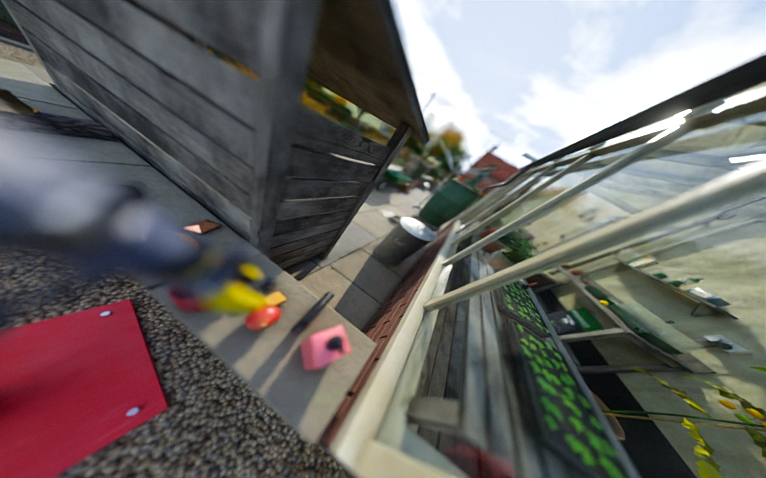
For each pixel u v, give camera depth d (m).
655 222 0.318
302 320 0.353
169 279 0.119
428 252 1.906
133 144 0.674
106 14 0.372
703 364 1.133
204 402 0.518
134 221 0.092
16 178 0.060
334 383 0.398
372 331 0.833
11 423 0.375
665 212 0.307
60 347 0.473
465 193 1.897
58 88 0.758
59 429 0.393
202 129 0.414
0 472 0.338
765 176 0.250
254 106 0.308
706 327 1.269
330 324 0.501
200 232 0.527
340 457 0.306
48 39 0.564
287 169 0.430
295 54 0.255
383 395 0.410
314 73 0.711
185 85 0.405
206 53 0.300
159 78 0.395
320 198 0.656
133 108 0.545
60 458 0.371
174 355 0.562
